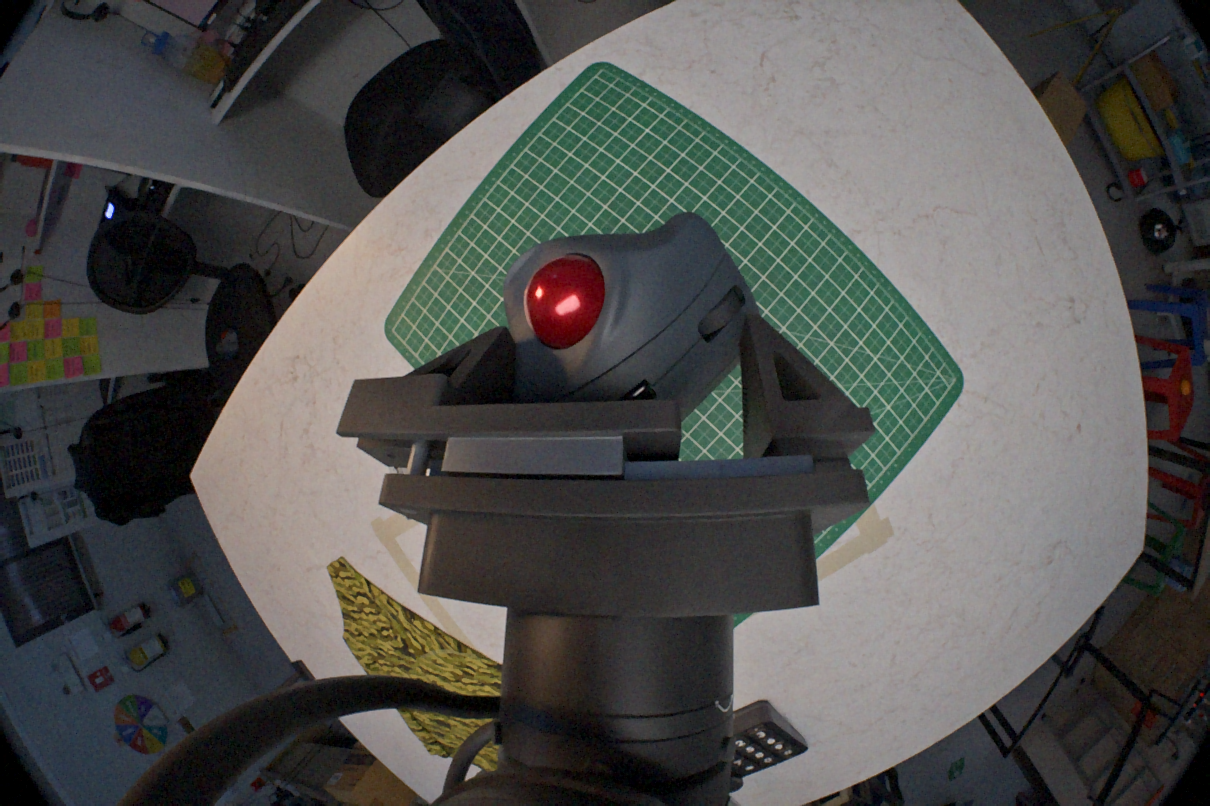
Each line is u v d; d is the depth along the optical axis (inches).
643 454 3.46
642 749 2.07
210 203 42.13
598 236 5.14
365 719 23.82
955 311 13.36
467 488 2.96
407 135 29.34
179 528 79.09
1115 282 10.14
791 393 4.57
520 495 2.88
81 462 19.64
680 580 2.56
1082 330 11.41
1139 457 10.35
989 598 14.02
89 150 8.26
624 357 4.77
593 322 4.82
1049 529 12.86
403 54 28.80
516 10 23.11
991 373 13.22
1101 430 11.46
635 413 3.11
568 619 2.64
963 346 13.45
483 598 2.65
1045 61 25.44
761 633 16.60
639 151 15.05
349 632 21.80
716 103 14.26
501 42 19.75
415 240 17.39
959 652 14.59
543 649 2.60
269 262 56.55
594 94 15.01
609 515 2.73
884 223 13.61
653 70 14.50
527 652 2.67
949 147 12.25
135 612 52.47
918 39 11.41
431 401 3.44
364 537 20.16
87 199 18.98
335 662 23.09
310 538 21.31
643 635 2.52
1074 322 11.54
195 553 77.89
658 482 2.80
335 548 20.87
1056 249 11.36
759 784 17.85
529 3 43.01
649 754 2.06
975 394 13.52
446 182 16.79
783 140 13.98
